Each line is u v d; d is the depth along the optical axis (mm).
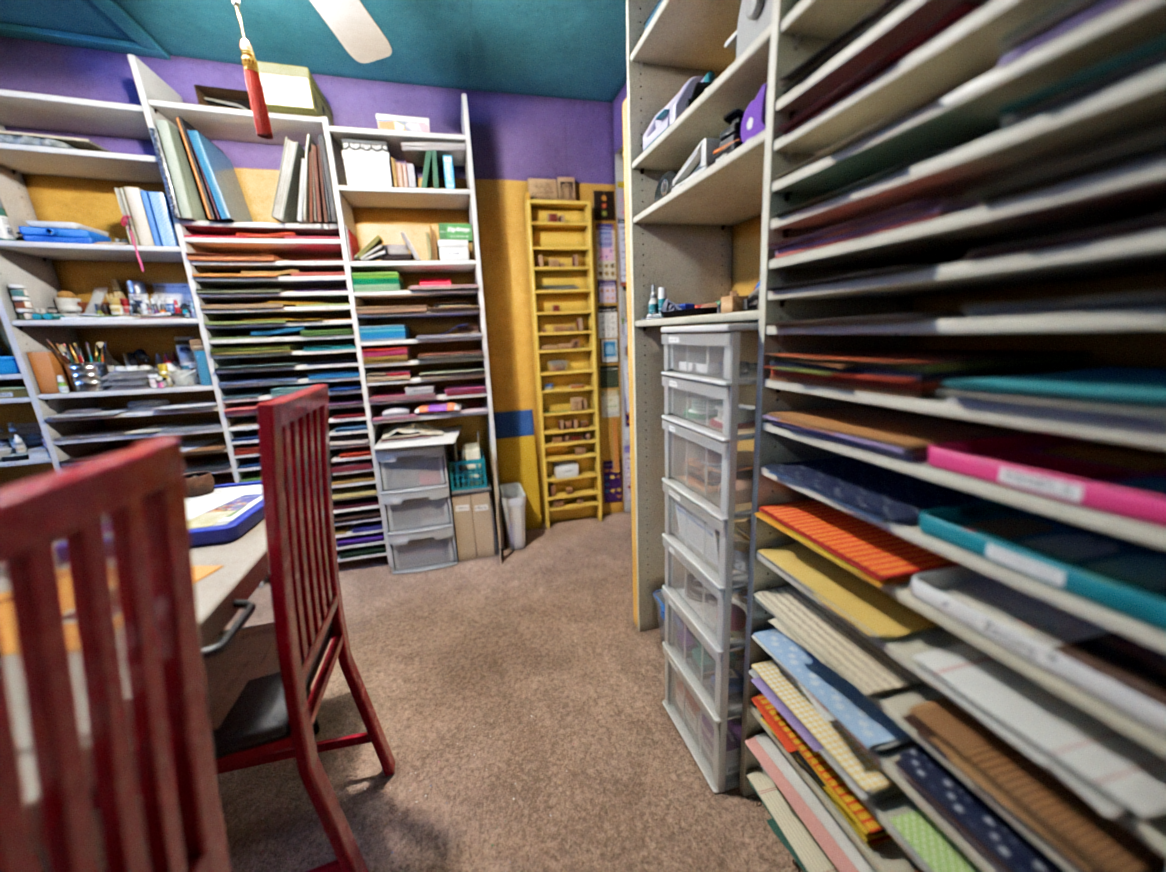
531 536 2720
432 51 1994
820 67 715
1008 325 508
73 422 2042
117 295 2088
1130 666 518
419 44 1946
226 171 1992
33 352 1875
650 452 1663
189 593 526
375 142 2015
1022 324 496
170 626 504
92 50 1945
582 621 1897
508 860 1044
